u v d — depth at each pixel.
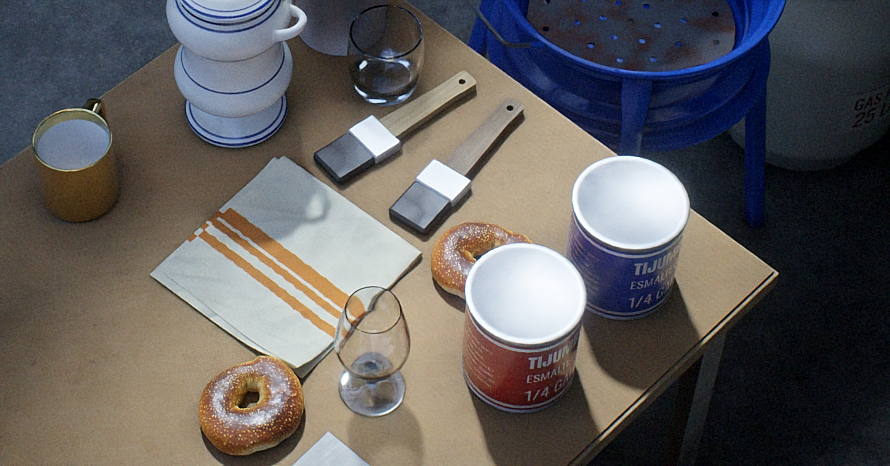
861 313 2.927
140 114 2.138
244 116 2.056
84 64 3.277
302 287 1.978
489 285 1.836
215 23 1.961
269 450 1.859
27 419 1.886
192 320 1.958
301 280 1.983
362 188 2.066
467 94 2.148
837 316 2.924
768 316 2.925
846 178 3.096
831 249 3.005
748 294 1.971
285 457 1.854
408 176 2.076
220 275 1.989
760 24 2.400
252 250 2.009
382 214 2.043
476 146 2.086
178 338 1.944
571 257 1.941
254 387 1.891
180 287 1.981
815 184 3.089
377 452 1.856
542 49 2.407
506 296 1.827
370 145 2.088
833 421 2.806
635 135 2.384
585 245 1.897
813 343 2.893
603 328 1.946
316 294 1.972
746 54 2.362
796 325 2.914
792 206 3.060
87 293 1.982
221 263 1.999
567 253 1.958
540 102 2.142
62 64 3.278
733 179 3.097
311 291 1.974
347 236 2.019
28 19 3.347
